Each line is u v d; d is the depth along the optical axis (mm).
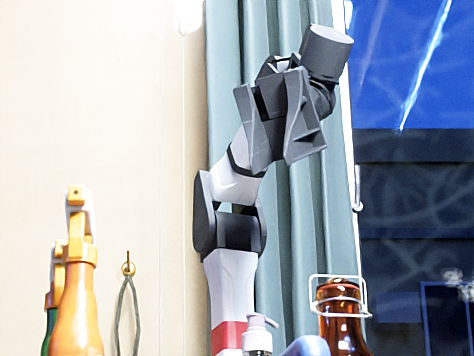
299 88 1388
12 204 2460
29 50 2610
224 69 2390
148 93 2581
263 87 1425
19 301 2376
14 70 2588
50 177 2489
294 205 2247
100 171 2500
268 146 1433
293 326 2179
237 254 1652
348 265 2281
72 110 2555
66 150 2516
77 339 1054
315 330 2169
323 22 2470
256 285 2184
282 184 2390
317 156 2424
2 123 2535
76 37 2629
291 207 2260
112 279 2404
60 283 1215
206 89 2591
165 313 2380
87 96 2571
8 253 2416
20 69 2590
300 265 2198
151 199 2479
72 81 2584
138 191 2485
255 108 1423
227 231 1659
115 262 2419
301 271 2194
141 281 2405
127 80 2591
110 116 2554
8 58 2600
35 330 2353
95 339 1064
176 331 2365
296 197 2250
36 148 2515
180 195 2486
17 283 2391
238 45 2455
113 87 2583
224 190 1673
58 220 2450
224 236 1652
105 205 2469
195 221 1699
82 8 2660
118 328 2320
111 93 2576
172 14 2665
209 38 2401
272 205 2272
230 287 1627
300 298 2173
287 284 2309
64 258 1116
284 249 2340
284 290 2311
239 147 1646
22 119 2541
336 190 2337
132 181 2494
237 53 2440
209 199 1681
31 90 2570
